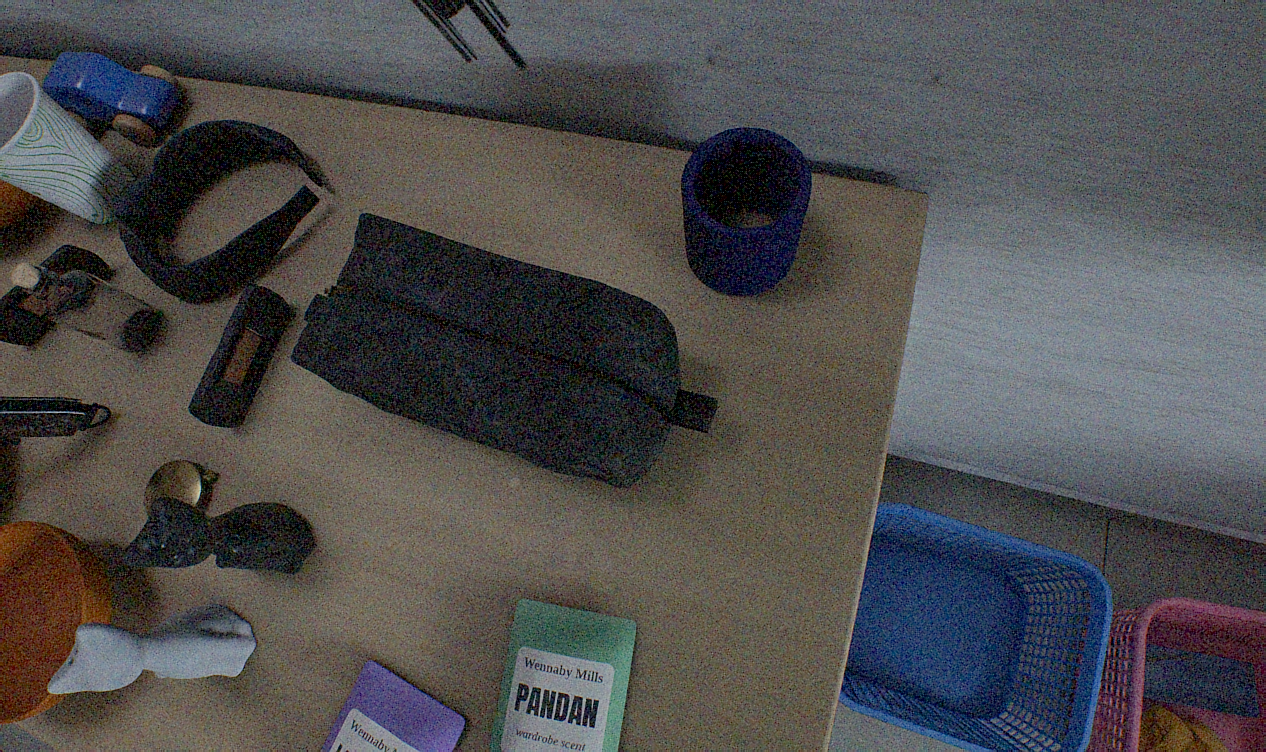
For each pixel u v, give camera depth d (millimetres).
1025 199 420
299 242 484
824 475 375
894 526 1053
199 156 490
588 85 446
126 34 550
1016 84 337
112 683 303
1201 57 285
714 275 399
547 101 477
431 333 344
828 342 400
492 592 381
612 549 379
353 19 449
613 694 343
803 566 361
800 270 418
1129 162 361
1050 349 603
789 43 360
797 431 385
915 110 378
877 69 358
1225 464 733
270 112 532
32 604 407
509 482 401
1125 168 366
